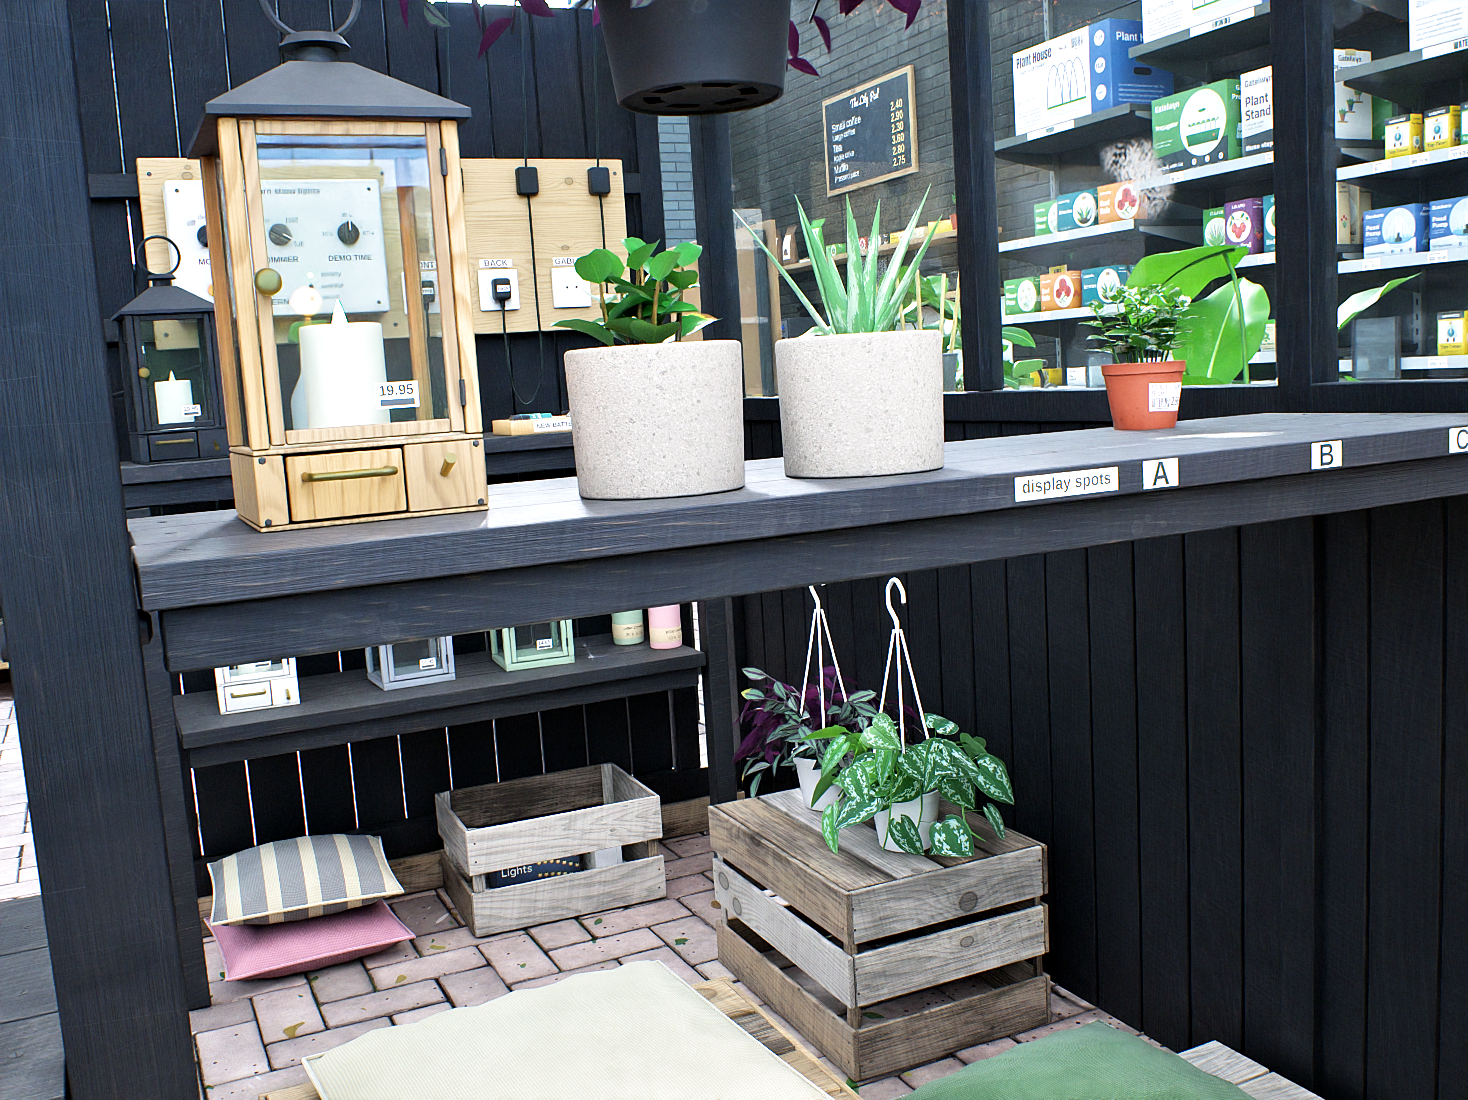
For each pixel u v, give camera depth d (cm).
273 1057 220.4
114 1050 78.9
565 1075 118.1
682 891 282.6
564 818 268.3
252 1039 227.1
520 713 262.4
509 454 255.8
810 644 235.6
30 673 75.3
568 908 270.4
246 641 82.5
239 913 243.1
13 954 99.8
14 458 73.9
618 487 99.4
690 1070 117.7
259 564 80.5
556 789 297.8
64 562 75.5
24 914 107.9
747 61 108.1
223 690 246.5
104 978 78.3
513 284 285.5
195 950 238.4
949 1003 207.4
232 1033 229.7
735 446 101.7
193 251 253.5
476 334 284.3
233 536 91.2
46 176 73.3
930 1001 226.1
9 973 96.4
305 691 262.6
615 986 135.6
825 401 106.3
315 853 257.9
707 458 99.3
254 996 243.9
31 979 95.1
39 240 73.5
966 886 206.1
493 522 89.3
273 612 83.0
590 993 134.1
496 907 264.4
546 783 296.7
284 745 243.9
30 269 73.4
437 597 87.3
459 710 257.2
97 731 77.0
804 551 98.5
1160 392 146.0
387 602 86.0
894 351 105.1
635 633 289.2
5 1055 83.7
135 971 79.1
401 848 289.4
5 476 73.8
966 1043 208.9
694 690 316.2
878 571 101.4
